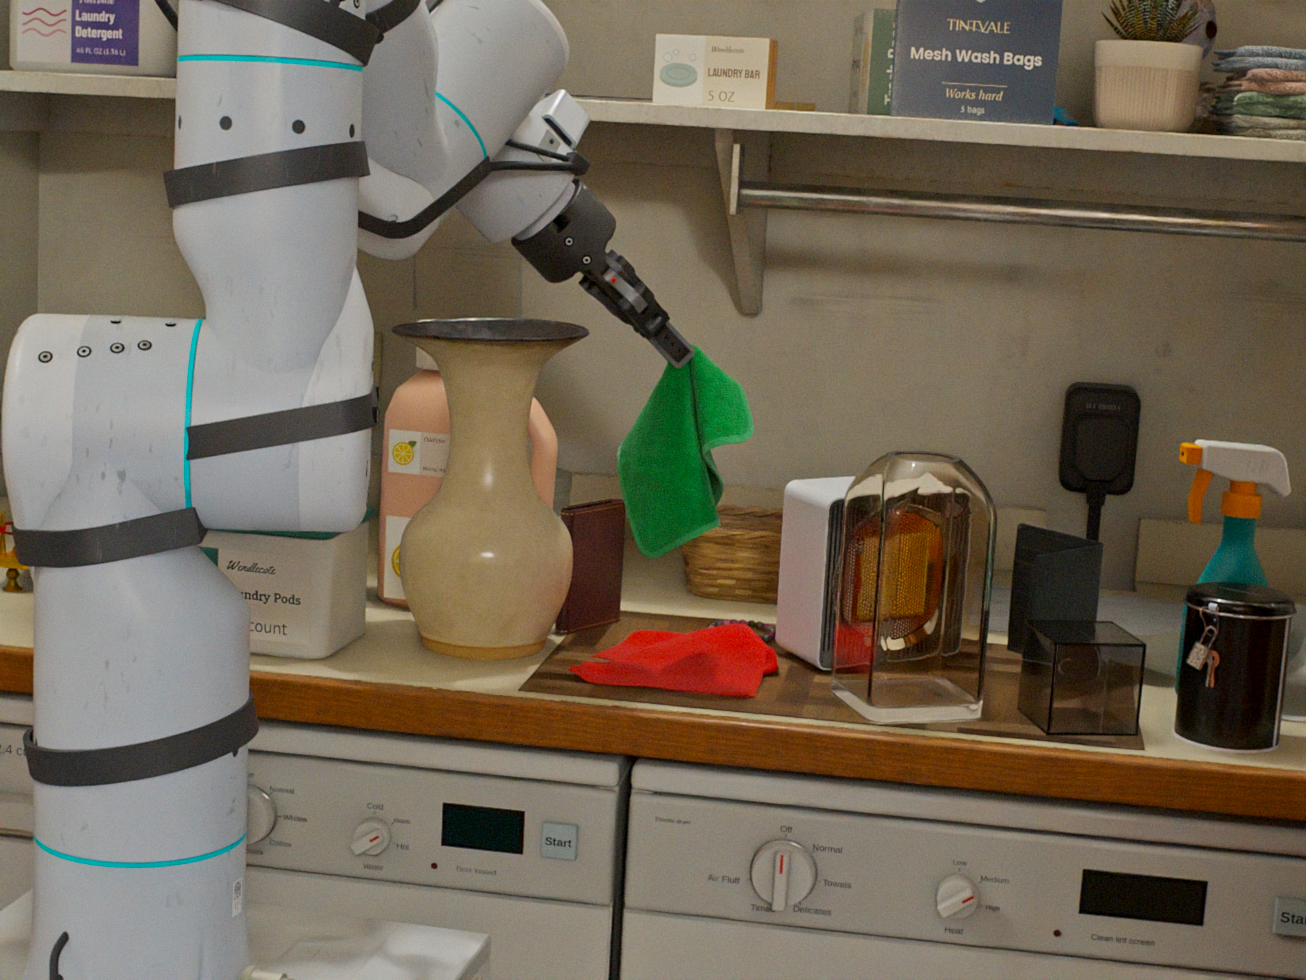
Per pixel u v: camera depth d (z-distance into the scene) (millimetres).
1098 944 1711
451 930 1469
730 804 1744
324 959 1407
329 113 1188
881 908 1735
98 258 2527
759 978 1765
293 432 1185
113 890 1220
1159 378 2352
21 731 1835
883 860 1728
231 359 1194
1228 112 1968
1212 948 1696
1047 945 1718
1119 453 2291
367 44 1206
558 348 1830
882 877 1731
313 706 1763
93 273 2530
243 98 1170
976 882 1719
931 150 2333
